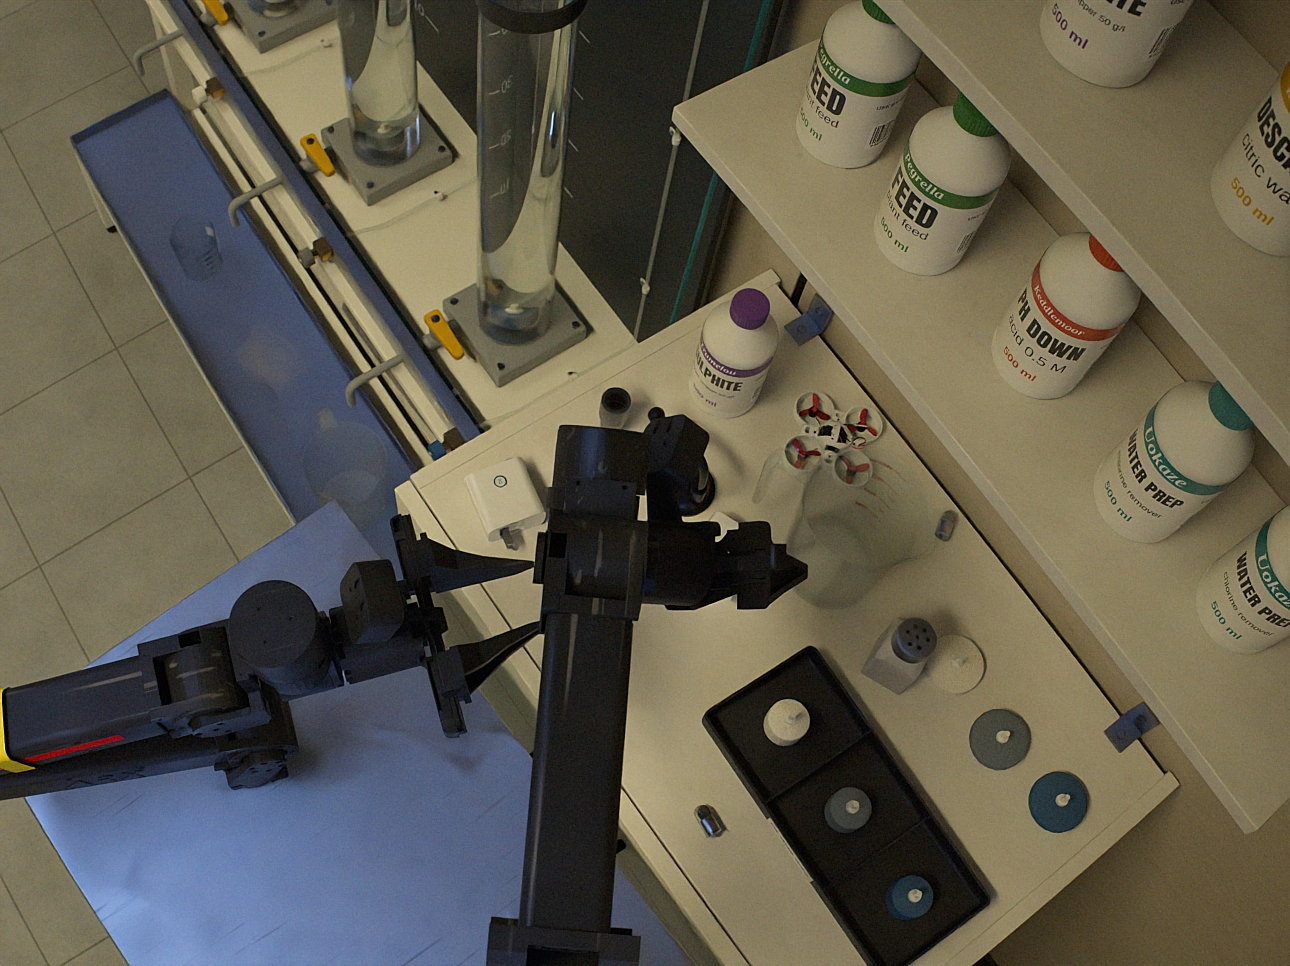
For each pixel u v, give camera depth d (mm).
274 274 2132
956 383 985
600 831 757
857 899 1215
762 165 1046
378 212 1860
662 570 916
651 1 1314
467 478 1315
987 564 1370
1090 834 1265
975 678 1303
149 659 931
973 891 1227
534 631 981
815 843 1233
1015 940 1885
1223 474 841
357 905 1135
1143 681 908
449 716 952
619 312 1818
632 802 1246
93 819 1135
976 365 994
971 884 1226
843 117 995
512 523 1300
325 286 2139
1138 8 687
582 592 815
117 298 2364
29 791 995
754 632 1314
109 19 2626
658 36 1340
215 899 1121
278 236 2187
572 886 744
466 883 1154
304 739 1189
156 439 2263
